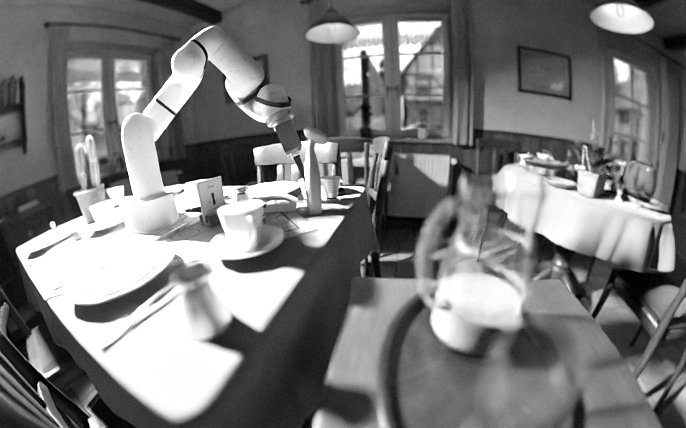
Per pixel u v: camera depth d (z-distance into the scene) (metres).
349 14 1.981
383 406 0.191
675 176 1.238
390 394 0.208
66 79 1.085
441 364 0.238
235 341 0.230
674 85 0.815
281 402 0.265
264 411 0.230
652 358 0.549
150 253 0.397
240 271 0.360
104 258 0.362
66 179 1.309
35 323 0.860
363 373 0.242
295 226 0.524
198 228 0.541
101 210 0.533
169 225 0.530
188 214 0.612
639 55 1.017
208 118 2.703
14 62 0.565
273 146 1.006
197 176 2.946
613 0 0.392
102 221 0.535
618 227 0.558
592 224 0.631
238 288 0.319
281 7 2.003
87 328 0.216
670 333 0.321
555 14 1.315
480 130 1.992
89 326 0.220
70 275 0.329
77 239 0.497
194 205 0.689
